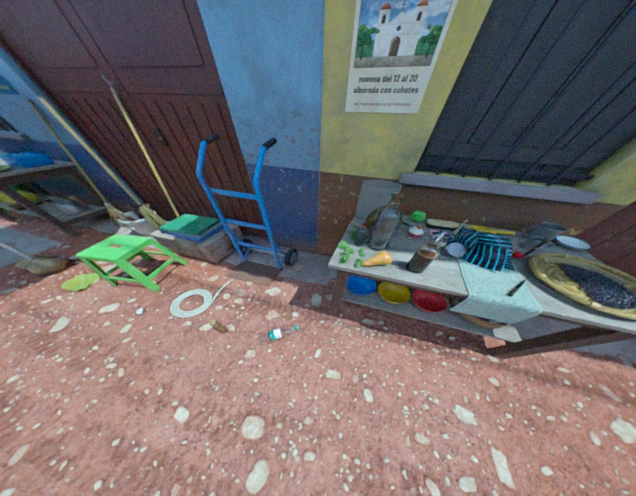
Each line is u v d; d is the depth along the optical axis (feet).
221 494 2.183
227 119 3.520
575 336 2.378
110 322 3.810
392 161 3.074
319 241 5.246
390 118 2.634
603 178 2.488
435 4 1.830
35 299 4.197
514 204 3.061
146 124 4.123
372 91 2.460
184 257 5.468
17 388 2.907
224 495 2.179
